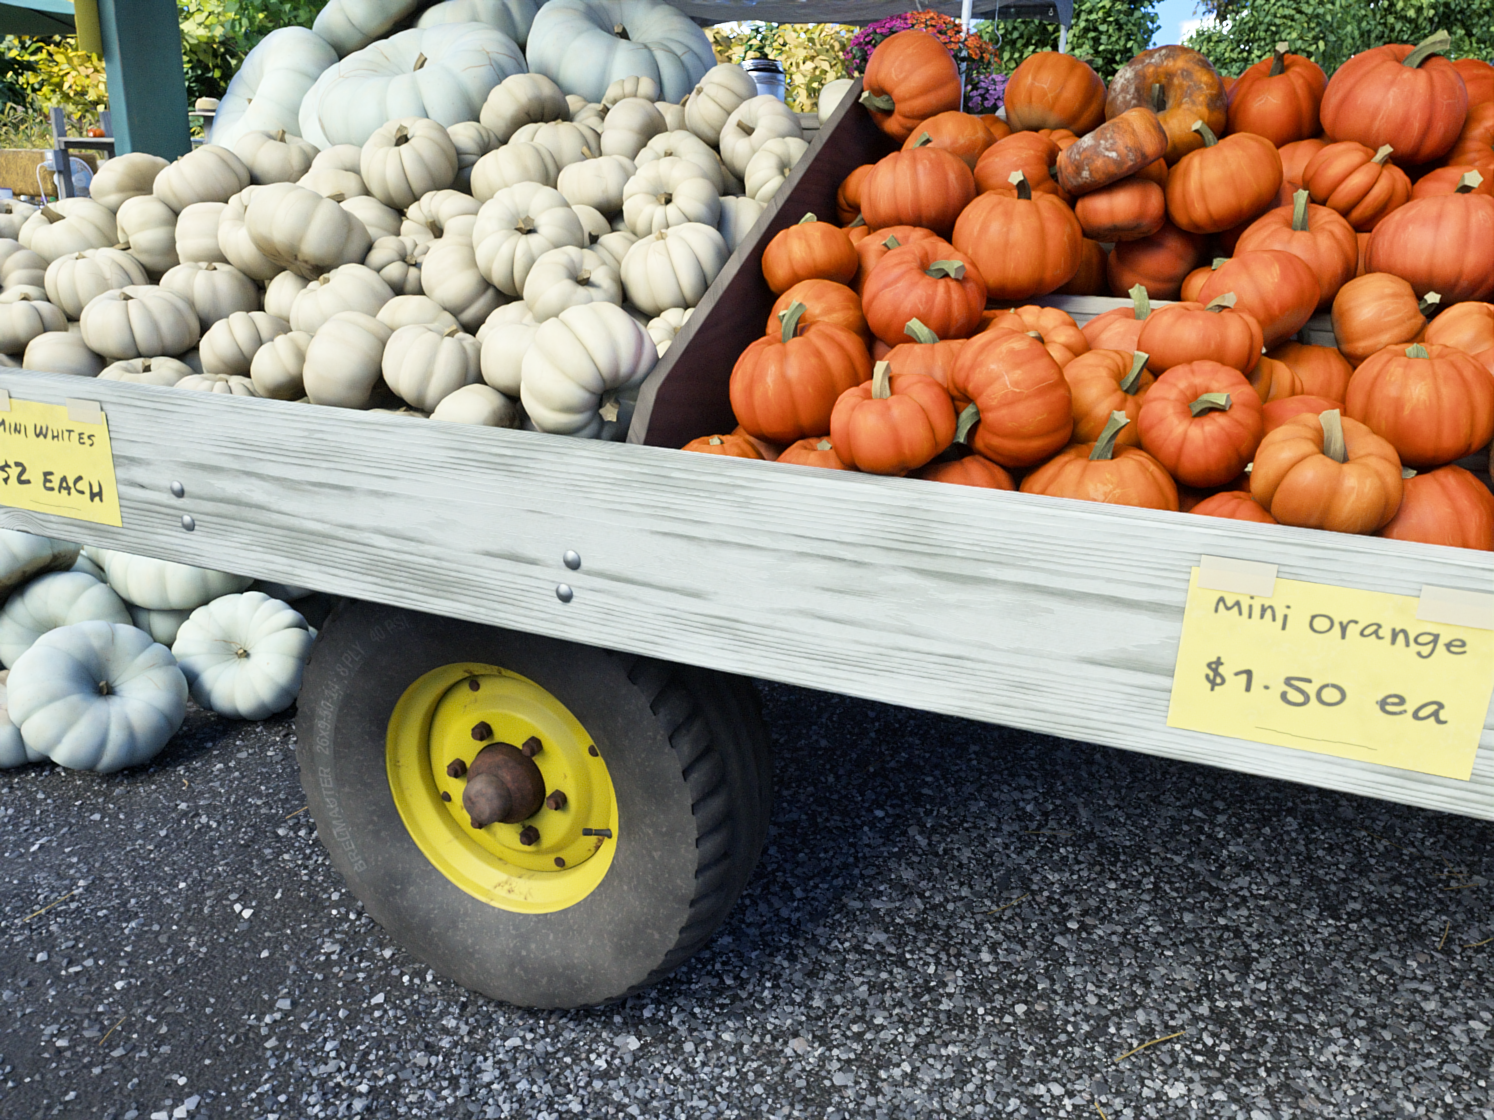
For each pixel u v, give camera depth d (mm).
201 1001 1543
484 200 1418
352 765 1506
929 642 903
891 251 1085
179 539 1192
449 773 1483
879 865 1916
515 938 1487
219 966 1613
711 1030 1527
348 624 1423
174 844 1902
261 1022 1509
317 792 1528
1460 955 1732
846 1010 1570
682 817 1310
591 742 1435
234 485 1140
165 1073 1416
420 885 1529
